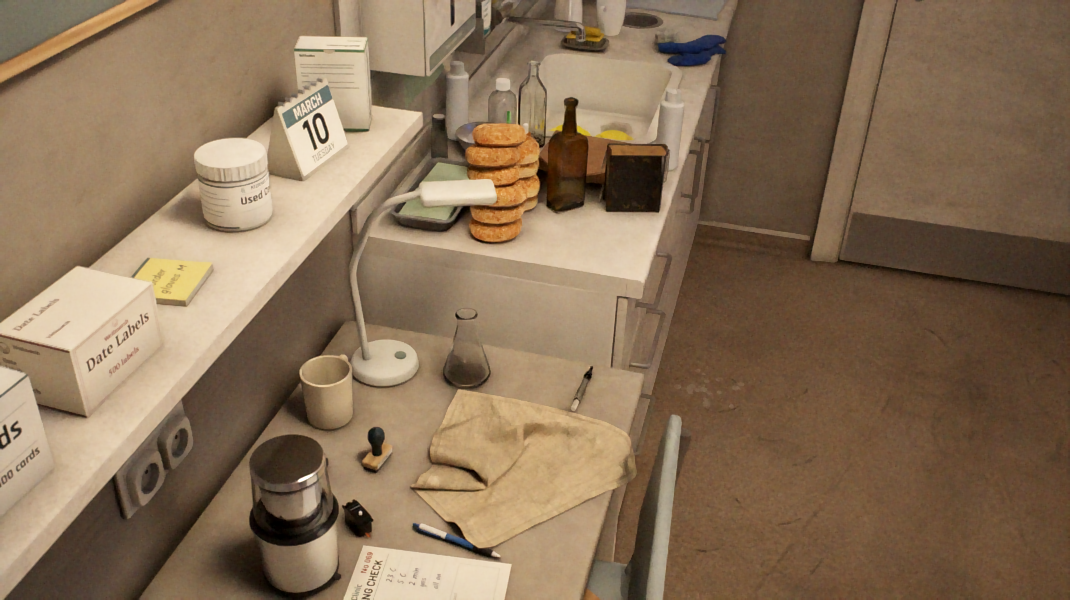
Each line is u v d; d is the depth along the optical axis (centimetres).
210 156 118.5
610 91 272.4
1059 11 299.5
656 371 281.9
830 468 270.6
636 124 269.7
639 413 249.1
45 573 117.7
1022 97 314.8
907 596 235.3
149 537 138.5
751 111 339.6
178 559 141.6
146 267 112.6
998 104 317.7
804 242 359.1
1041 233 335.6
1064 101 312.2
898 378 304.3
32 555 80.6
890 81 322.5
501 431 162.1
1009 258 342.8
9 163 101.2
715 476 266.7
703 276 349.0
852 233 352.6
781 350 314.4
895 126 329.5
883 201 343.8
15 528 81.3
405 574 140.2
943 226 342.9
